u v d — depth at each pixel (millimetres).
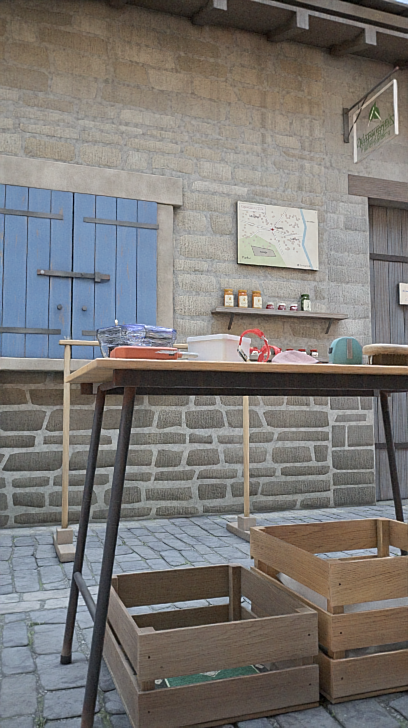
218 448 3760
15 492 3340
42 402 3428
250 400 3858
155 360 1152
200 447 3721
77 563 1536
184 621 1654
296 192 4101
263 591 1544
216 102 3956
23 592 2129
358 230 4242
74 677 1435
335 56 4298
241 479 3794
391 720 1228
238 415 3820
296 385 1281
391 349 1352
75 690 1365
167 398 3674
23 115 3529
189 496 3669
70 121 3619
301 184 4118
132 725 1197
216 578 1694
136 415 3602
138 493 3568
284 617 1270
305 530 1798
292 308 3937
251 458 3825
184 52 3910
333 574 1317
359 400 4130
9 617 1863
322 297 4099
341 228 4195
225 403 3800
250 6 3649
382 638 1344
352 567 1334
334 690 1294
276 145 4080
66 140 3603
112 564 1186
